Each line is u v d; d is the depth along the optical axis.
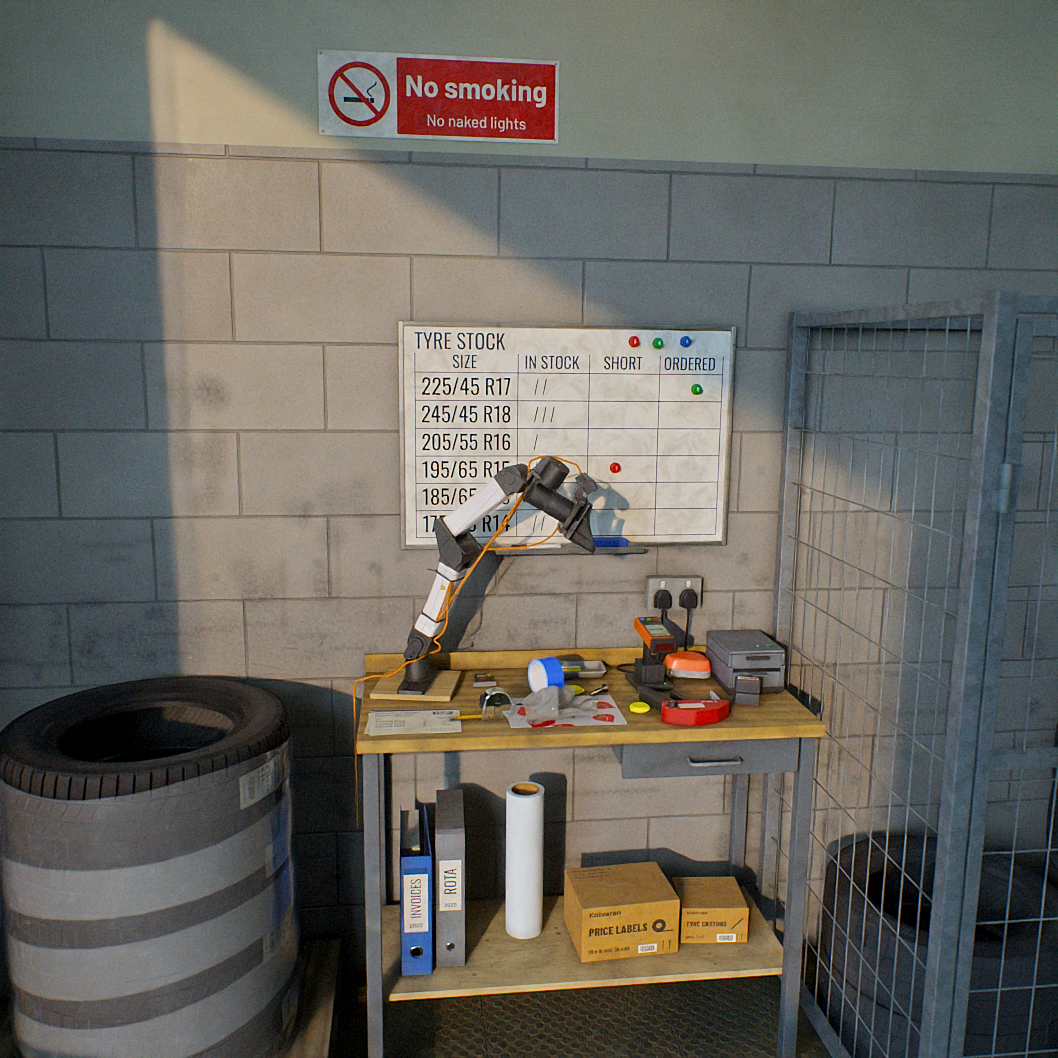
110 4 2.323
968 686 1.835
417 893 2.404
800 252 2.625
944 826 1.901
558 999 2.736
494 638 2.704
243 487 2.552
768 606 2.787
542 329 2.564
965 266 2.687
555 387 2.594
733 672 2.504
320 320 2.504
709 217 2.580
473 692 2.514
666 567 2.730
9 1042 2.336
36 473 2.483
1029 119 2.639
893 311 2.090
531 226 2.528
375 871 2.268
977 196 2.658
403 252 2.501
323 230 2.468
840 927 2.415
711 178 2.563
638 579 2.726
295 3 2.371
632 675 2.619
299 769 2.700
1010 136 2.641
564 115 2.491
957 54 2.586
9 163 2.355
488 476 2.613
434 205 2.490
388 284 2.509
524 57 2.456
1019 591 2.875
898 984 2.376
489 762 2.765
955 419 2.760
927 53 2.576
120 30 2.335
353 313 2.511
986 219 2.672
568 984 2.421
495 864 2.820
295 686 2.659
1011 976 2.288
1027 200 2.677
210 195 2.422
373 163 2.455
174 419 2.502
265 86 2.395
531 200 2.517
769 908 2.908
